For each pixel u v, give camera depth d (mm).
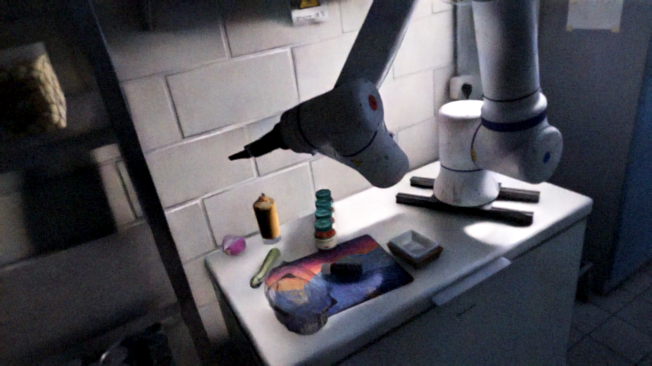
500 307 1239
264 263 1186
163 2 1137
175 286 901
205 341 983
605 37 1679
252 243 1344
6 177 1085
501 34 940
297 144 829
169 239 861
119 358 1188
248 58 1300
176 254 879
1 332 903
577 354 1807
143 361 1307
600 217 1947
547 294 1361
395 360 1062
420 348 1100
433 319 1088
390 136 869
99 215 1226
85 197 1192
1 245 1126
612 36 1656
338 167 1603
